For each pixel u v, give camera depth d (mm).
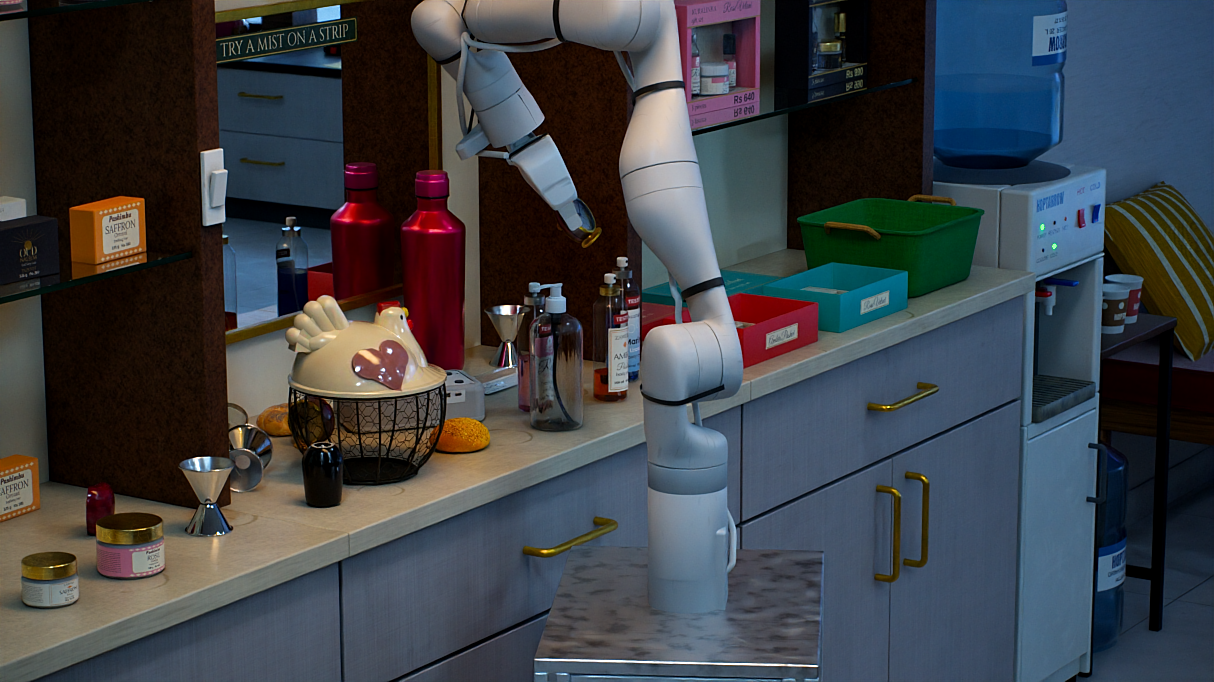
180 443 3554
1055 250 5215
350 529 3477
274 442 3868
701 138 4871
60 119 3560
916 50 4941
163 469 3577
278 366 4033
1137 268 6182
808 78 4795
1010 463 4982
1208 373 6049
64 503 3588
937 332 4697
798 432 4360
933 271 4765
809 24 4777
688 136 3485
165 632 3234
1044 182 5200
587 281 4294
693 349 3416
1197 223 6344
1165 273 6174
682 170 3461
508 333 4273
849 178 5055
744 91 4638
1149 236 6195
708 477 3451
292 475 3710
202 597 3257
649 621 3452
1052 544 5357
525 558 3802
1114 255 6211
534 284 3986
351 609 3508
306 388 3625
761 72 5006
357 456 3798
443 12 3710
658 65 3515
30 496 3547
